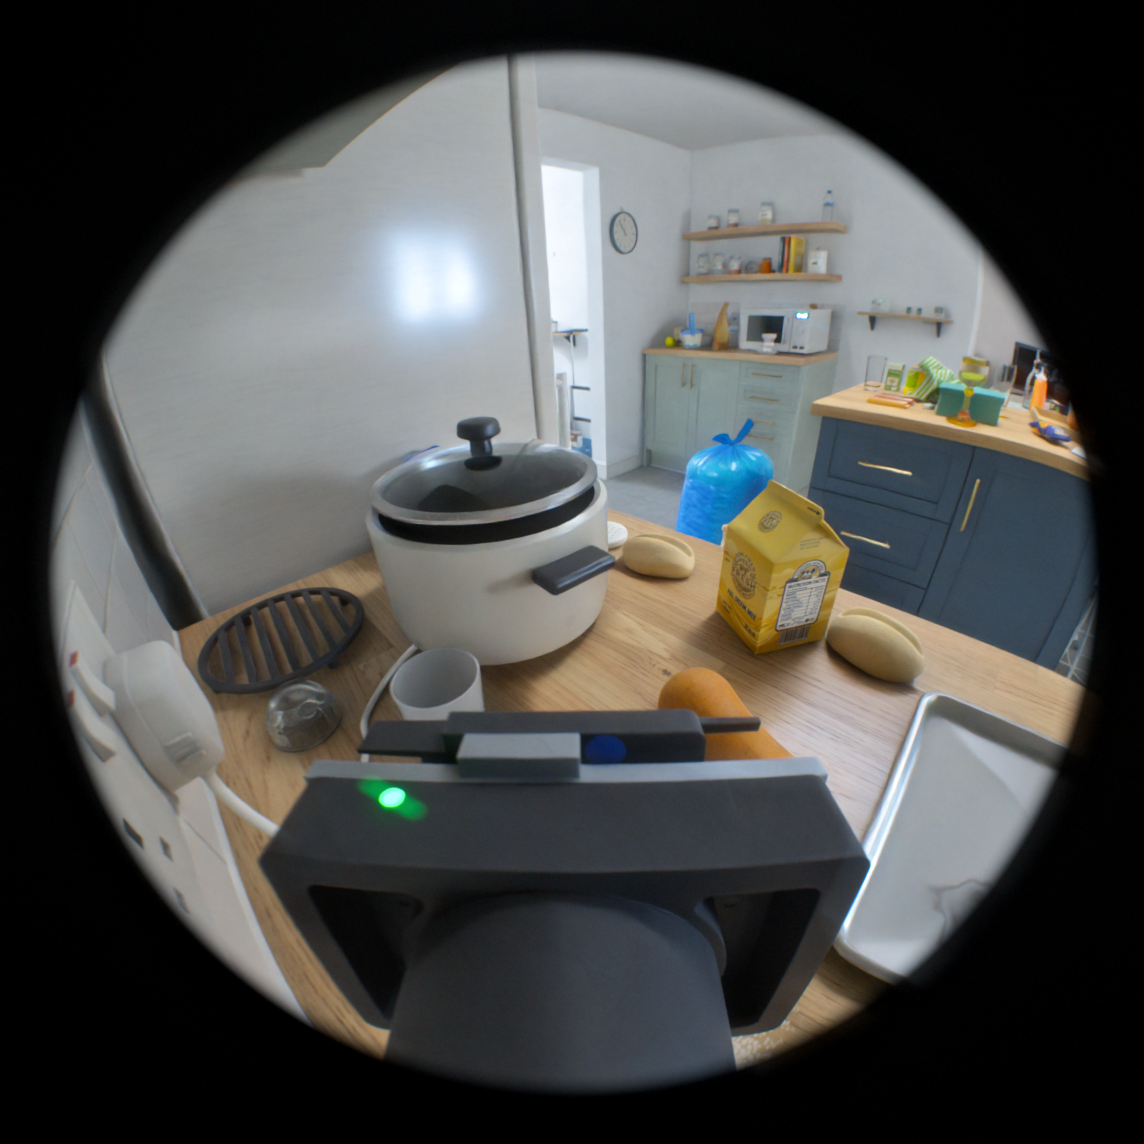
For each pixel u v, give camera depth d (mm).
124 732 134
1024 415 1342
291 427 557
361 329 572
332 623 513
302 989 208
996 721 320
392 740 93
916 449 1280
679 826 71
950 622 1387
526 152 624
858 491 1455
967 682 378
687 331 3186
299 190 455
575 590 409
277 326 503
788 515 395
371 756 353
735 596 451
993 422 1177
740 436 2171
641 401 3496
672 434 3423
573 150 2321
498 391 753
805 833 68
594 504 409
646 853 67
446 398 694
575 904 64
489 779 83
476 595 370
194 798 280
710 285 3281
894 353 2608
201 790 306
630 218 2751
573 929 60
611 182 2577
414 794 79
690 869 64
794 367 2587
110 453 571
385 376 618
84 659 120
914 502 1337
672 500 3094
